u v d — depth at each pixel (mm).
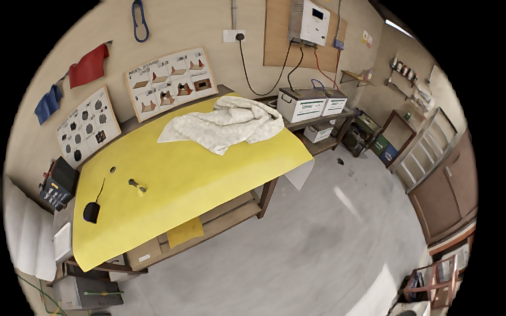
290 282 916
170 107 573
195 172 383
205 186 370
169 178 379
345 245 1022
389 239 983
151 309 776
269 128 435
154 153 435
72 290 346
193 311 808
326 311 760
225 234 1113
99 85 338
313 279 911
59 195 285
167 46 398
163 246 846
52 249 319
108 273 800
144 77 443
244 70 726
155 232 338
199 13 289
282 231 1116
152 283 892
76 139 381
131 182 359
